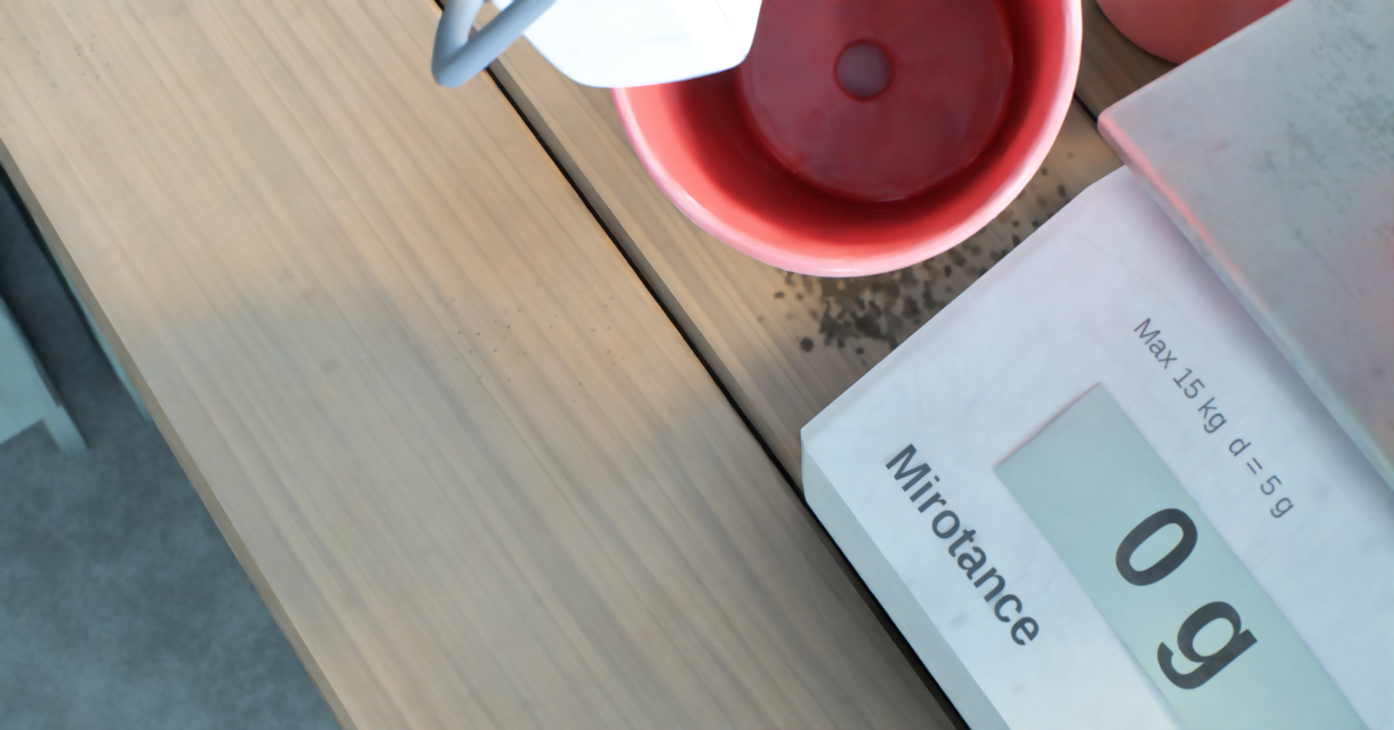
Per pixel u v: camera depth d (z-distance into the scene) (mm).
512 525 708
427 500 713
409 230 749
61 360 1796
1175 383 623
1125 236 635
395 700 690
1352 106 622
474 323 735
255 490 719
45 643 1709
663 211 745
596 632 694
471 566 704
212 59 779
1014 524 635
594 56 498
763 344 725
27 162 770
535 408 722
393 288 741
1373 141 618
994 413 642
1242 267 606
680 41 486
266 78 775
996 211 556
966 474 642
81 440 1751
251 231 753
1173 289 627
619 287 736
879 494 651
